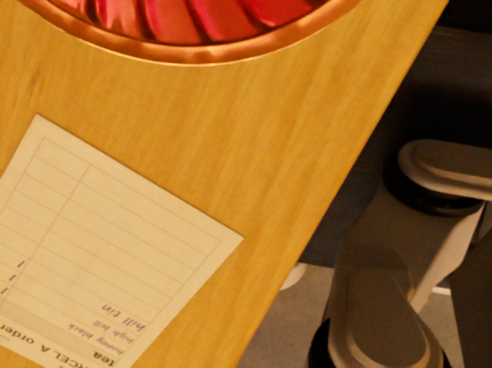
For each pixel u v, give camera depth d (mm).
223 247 323
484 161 978
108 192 313
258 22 170
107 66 278
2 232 334
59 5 172
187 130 290
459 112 1062
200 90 279
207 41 173
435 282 983
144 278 340
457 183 946
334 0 163
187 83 278
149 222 320
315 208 305
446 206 940
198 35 174
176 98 283
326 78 270
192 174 303
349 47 262
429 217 946
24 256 341
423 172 956
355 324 717
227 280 335
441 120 1073
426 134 1089
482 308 73
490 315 72
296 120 282
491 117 1060
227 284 336
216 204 310
